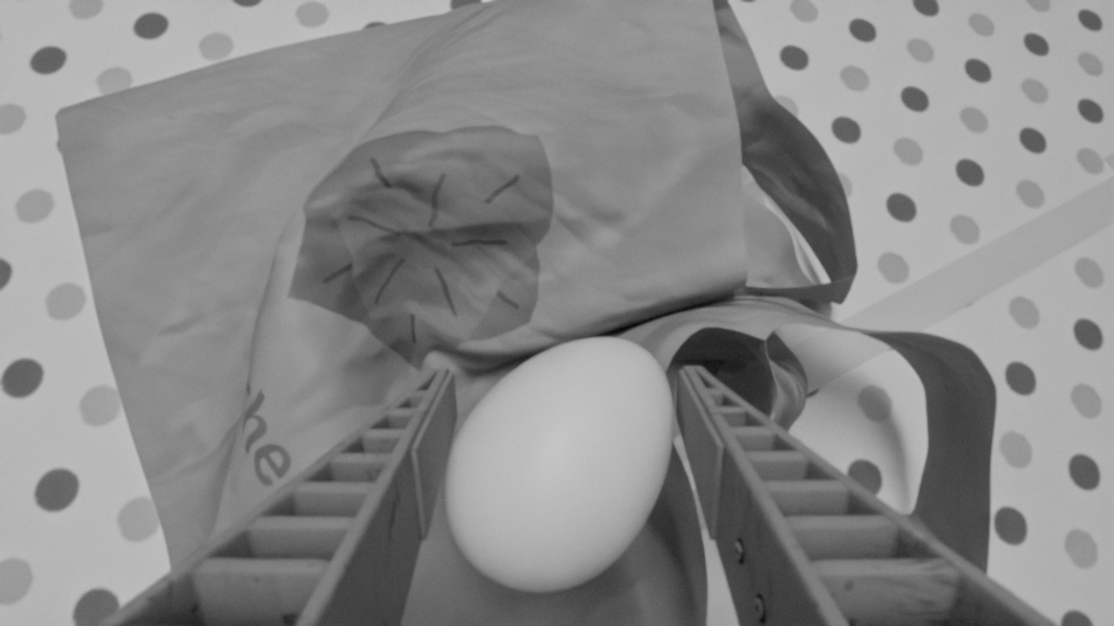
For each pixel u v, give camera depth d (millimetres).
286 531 78
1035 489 243
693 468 117
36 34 259
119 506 210
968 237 274
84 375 221
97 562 204
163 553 207
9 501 206
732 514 93
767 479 93
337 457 95
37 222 236
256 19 272
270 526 78
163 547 207
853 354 252
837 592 68
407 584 96
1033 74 307
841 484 84
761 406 242
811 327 254
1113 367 263
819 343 252
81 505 208
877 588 67
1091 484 246
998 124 295
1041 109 301
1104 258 279
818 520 76
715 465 100
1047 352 262
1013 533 237
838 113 287
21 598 198
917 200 278
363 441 103
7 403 215
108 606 200
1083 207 286
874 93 293
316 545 78
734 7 300
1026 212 282
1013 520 238
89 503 209
